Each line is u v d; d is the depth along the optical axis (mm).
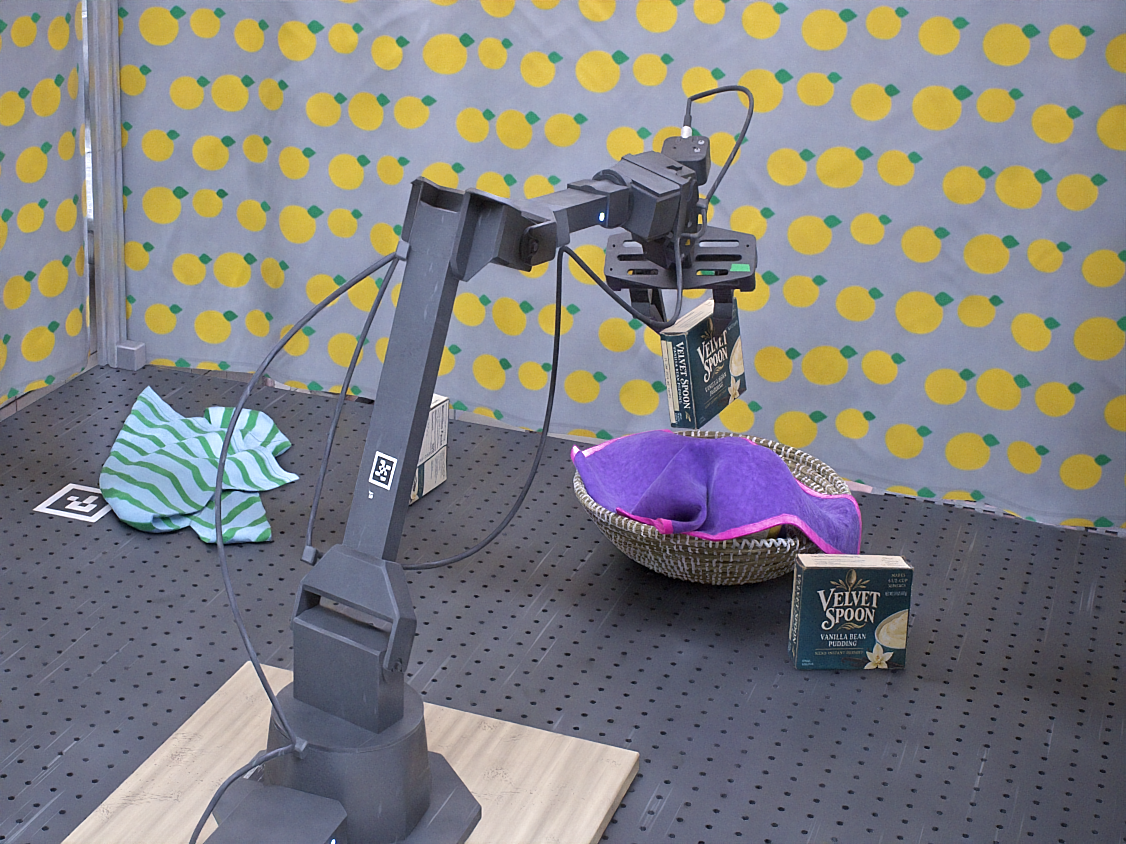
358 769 1462
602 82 2257
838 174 2175
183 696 1749
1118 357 2109
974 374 2181
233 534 2046
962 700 1782
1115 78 2034
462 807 1539
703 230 1777
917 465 2219
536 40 2264
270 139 2445
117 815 1533
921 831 1576
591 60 2254
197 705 1734
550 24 2254
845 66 2143
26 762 1637
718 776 1646
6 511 2117
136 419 2337
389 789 1476
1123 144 2051
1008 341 2155
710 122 2214
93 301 3366
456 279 1504
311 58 2387
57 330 2484
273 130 2437
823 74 2148
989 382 2179
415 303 1502
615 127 2265
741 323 2250
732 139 2204
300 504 2157
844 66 2143
